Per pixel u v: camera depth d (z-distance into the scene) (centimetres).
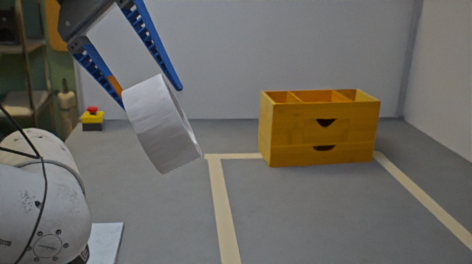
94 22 50.5
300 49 163.8
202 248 87.6
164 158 45.3
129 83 161.6
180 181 116.5
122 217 98.3
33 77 300.6
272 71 165.6
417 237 93.1
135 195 108.4
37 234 52.4
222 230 94.1
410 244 90.5
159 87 45.0
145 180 116.6
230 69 163.7
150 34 48.0
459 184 118.5
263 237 91.9
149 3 152.7
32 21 288.2
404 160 133.9
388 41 166.3
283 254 86.3
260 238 91.5
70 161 68.4
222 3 155.2
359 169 126.7
